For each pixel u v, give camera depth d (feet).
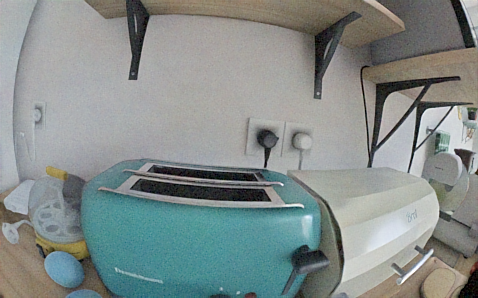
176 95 1.237
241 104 1.282
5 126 0.796
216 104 1.267
